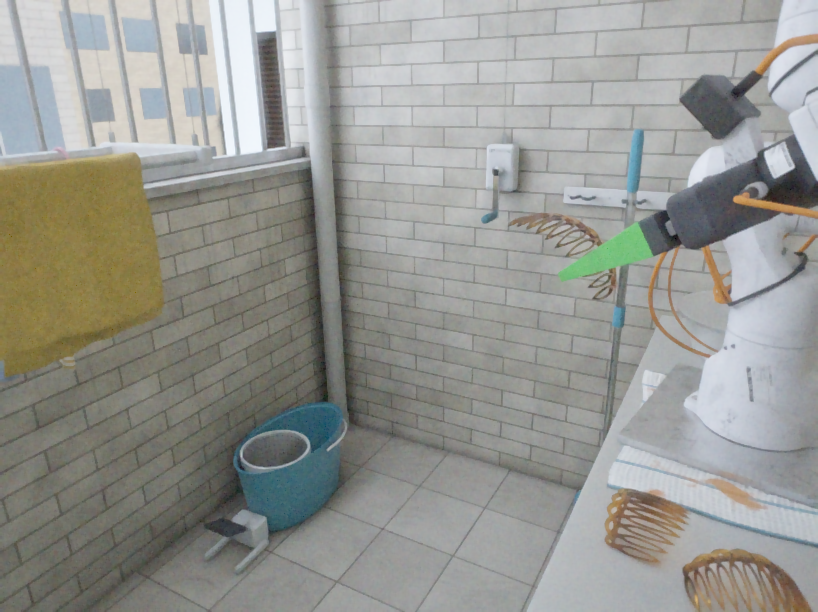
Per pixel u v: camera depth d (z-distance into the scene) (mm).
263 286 2077
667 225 411
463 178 1960
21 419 1416
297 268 2223
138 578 1755
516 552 1825
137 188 1045
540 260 1916
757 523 679
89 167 963
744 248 753
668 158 1645
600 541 660
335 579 1737
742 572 615
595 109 1699
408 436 2418
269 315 2127
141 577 1758
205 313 1865
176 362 1795
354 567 1780
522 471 2197
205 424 1936
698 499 720
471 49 1820
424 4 1849
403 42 1920
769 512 696
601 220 1784
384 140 2061
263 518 1867
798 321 745
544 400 2063
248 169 1925
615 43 1624
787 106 739
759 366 779
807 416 785
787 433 787
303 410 2197
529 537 1885
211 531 1937
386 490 2119
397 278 2209
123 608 1653
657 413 887
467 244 2026
